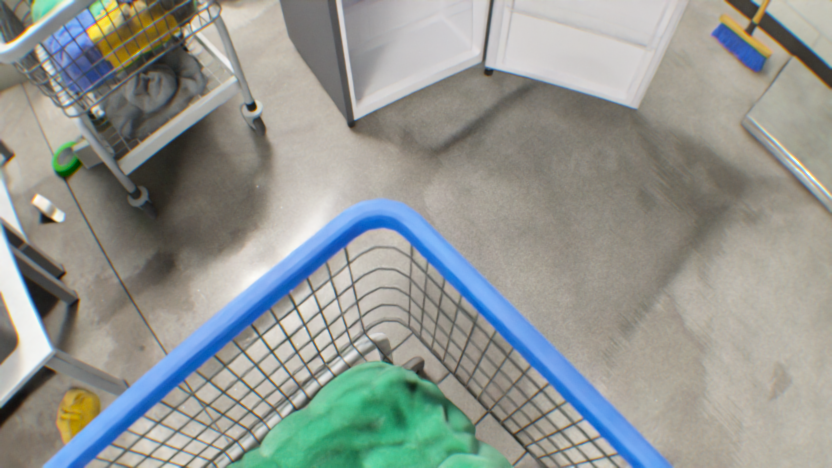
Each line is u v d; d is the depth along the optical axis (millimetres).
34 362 956
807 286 1525
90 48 957
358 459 735
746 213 1625
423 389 777
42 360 962
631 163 1688
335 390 772
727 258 1562
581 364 1438
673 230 1597
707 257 1562
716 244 1580
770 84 1864
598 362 1440
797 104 1728
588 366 1436
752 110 1701
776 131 1669
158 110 1418
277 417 842
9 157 1699
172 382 574
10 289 1019
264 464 726
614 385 1414
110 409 544
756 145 1737
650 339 1464
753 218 1619
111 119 1418
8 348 937
